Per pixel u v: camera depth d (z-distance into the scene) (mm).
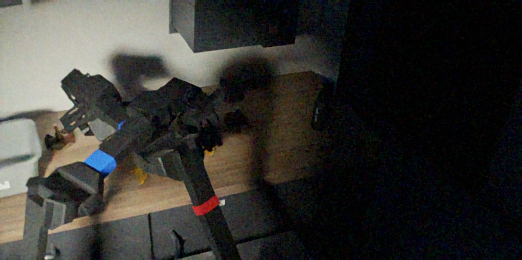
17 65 1348
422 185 2765
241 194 1324
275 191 1369
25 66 1361
